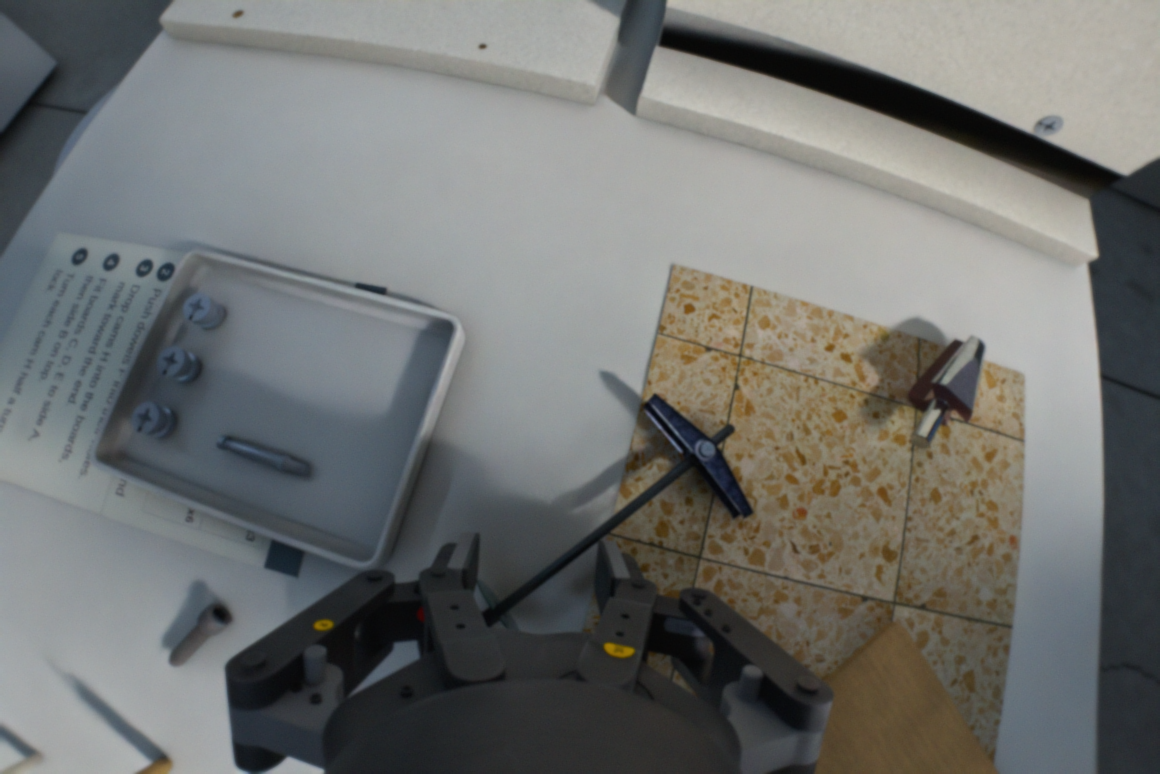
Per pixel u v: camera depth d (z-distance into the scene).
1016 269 0.253
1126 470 0.865
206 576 0.192
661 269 0.240
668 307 0.234
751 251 0.245
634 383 0.224
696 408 0.221
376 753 0.055
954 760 0.178
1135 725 0.727
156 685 0.178
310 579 0.195
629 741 0.055
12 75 0.947
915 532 0.209
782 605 0.199
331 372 0.215
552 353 0.226
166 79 0.266
